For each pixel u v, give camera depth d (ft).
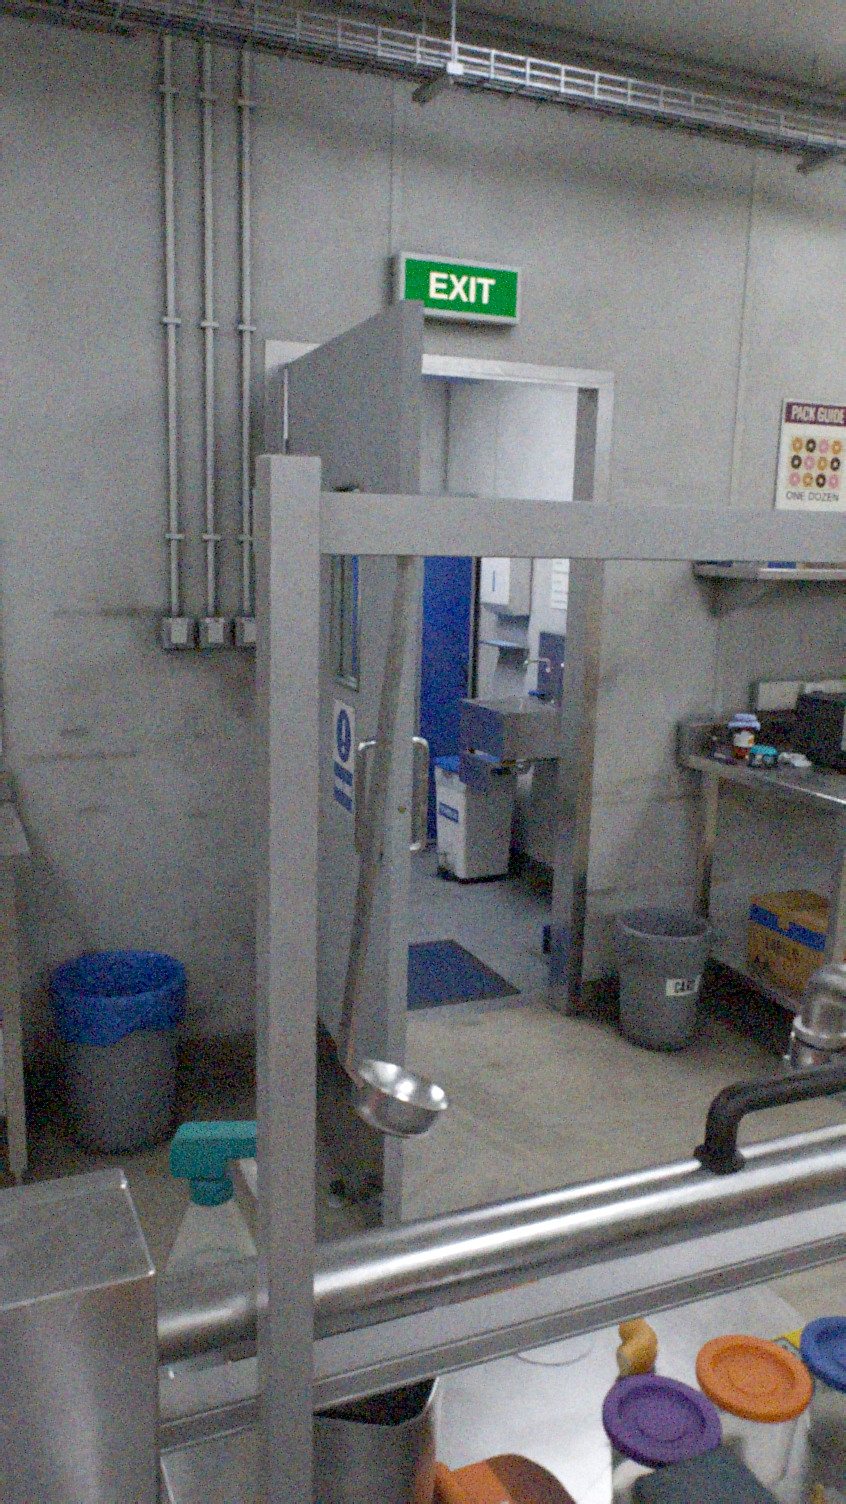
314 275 10.312
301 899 1.835
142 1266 1.625
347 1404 2.832
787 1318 3.591
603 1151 10.081
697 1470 2.331
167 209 9.664
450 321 10.891
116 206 9.569
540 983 13.833
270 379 10.315
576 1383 3.293
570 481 16.263
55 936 10.486
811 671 13.393
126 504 10.037
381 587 8.006
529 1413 3.175
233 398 10.230
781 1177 2.538
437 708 18.968
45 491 9.758
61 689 10.107
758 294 12.173
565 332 11.378
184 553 10.310
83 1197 1.788
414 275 10.468
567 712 12.520
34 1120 10.361
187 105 9.641
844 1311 8.059
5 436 9.557
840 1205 2.811
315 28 8.798
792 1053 3.835
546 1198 2.363
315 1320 2.124
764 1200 2.520
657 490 12.126
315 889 1.842
